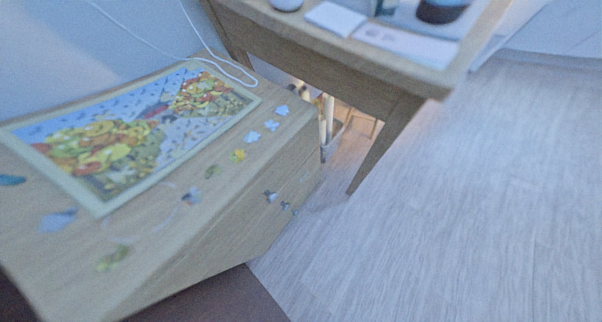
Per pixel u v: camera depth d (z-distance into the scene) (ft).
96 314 0.691
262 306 1.953
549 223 2.716
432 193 2.902
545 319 2.255
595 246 2.609
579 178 3.036
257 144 1.020
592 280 2.444
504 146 3.328
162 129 1.054
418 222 2.682
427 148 3.329
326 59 0.951
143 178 0.898
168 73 1.283
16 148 0.973
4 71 1.060
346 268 2.399
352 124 3.637
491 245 2.557
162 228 0.806
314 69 1.068
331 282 2.329
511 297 2.316
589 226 2.717
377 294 2.274
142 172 0.913
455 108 3.806
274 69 2.276
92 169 0.925
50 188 0.908
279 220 1.926
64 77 1.154
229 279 1.912
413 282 2.336
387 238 2.575
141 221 0.824
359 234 2.601
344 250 2.501
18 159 0.979
